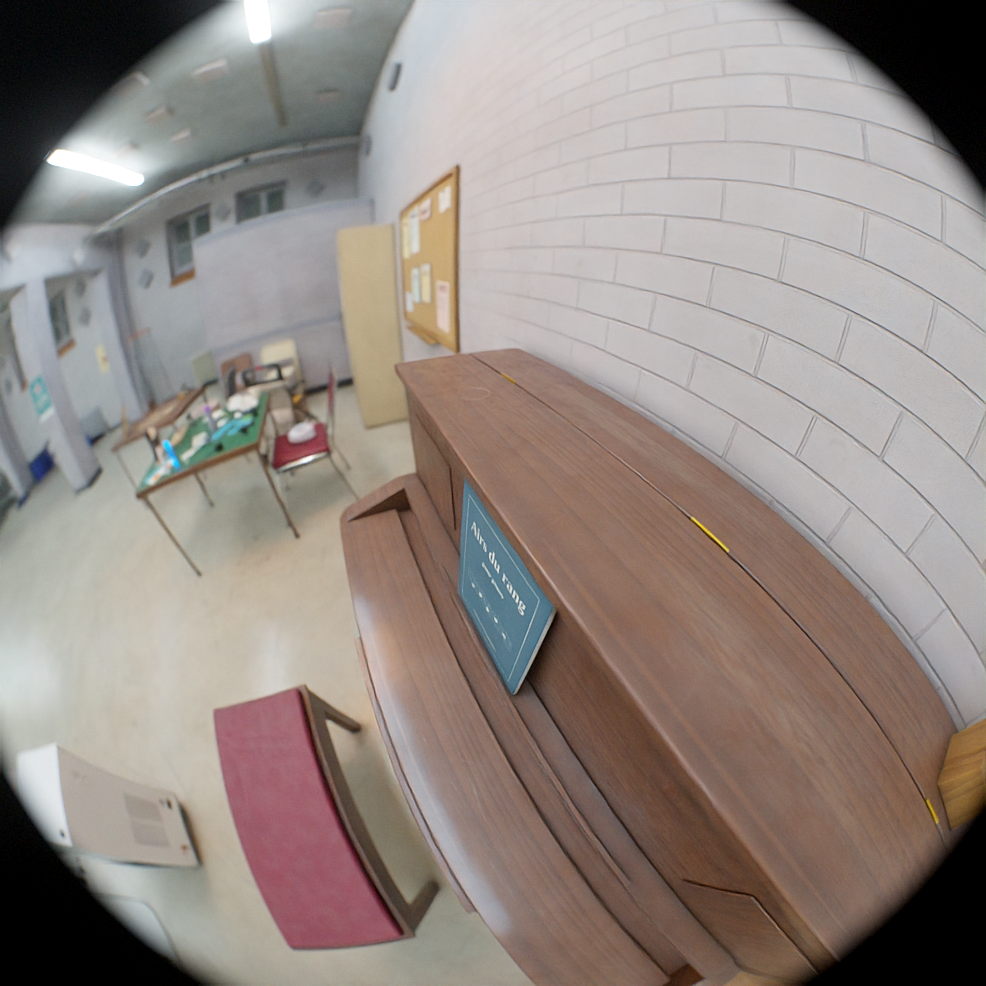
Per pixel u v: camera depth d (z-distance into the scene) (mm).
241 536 1760
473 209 863
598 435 481
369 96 1670
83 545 1364
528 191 605
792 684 180
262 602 1417
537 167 536
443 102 702
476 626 561
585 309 621
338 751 935
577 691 330
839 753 115
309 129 2060
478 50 376
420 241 1409
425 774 414
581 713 335
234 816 357
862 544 250
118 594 1172
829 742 128
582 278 591
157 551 1539
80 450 1824
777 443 352
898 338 144
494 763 438
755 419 375
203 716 865
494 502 355
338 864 353
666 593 265
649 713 185
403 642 612
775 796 112
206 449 1275
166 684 901
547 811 382
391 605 678
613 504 358
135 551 1490
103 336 2213
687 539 317
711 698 187
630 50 155
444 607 706
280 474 1648
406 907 334
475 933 406
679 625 240
